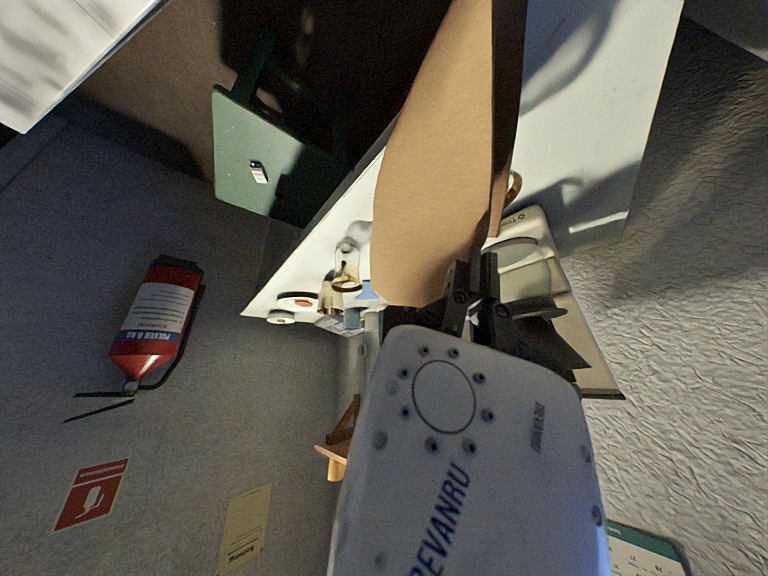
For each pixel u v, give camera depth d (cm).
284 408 94.0
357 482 6.6
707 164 39.2
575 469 7.3
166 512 62.7
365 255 44.0
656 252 41.3
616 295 44.0
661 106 45.6
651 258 41.6
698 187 39.4
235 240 103.1
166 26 56.4
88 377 60.8
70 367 59.3
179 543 62.5
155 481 63.1
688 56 44.3
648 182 44.4
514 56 13.5
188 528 64.5
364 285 57.9
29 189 64.4
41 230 63.5
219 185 55.3
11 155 63.3
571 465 7.3
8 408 51.4
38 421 53.5
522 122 21.0
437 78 12.5
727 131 38.4
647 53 16.7
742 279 33.9
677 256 39.3
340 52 63.1
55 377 57.1
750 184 35.4
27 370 54.7
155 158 89.5
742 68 38.8
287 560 78.1
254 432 83.7
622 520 37.1
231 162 49.6
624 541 36.3
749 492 29.8
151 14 30.9
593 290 46.9
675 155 42.4
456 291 11.6
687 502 33.0
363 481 6.5
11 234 59.6
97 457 57.6
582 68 17.3
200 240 92.4
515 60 13.5
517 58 13.5
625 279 43.6
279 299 66.6
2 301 55.4
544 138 22.7
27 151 65.7
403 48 63.2
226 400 80.8
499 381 8.5
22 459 50.6
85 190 72.7
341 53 63.3
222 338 86.4
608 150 24.6
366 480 6.5
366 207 30.8
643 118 21.4
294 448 91.6
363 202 29.8
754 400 31.0
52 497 51.6
